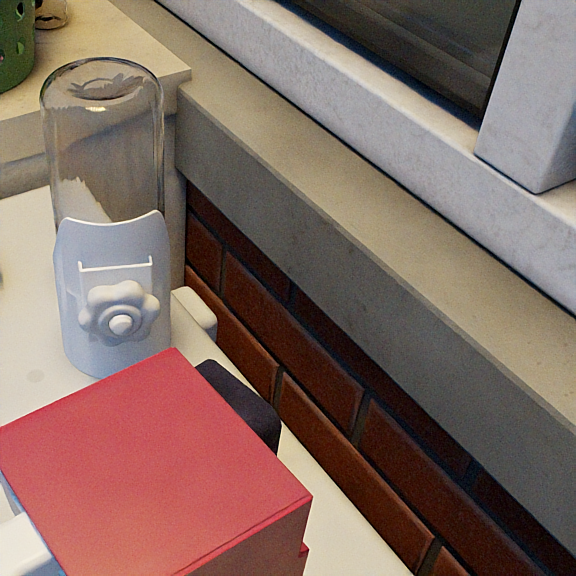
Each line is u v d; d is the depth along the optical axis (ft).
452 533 2.099
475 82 1.893
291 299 2.413
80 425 0.838
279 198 2.132
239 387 1.532
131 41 2.509
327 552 1.505
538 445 1.618
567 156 1.636
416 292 1.784
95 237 1.510
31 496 0.778
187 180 2.704
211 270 2.799
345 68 2.065
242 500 0.775
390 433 2.184
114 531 0.752
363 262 1.909
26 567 0.747
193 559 0.732
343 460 2.466
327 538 1.525
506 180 1.731
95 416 0.847
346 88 2.075
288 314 2.448
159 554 0.735
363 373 2.191
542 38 1.528
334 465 2.529
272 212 2.189
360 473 2.404
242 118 2.270
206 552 0.737
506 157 1.705
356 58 2.100
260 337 2.655
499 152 1.717
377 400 2.204
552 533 1.677
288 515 0.769
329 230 1.984
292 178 2.071
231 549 0.743
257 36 2.335
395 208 1.980
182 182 2.684
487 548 1.990
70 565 0.728
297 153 2.148
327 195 2.017
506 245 1.794
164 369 0.893
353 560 1.494
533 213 1.697
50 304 1.972
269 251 2.280
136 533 0.750
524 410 1.617
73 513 0.765
